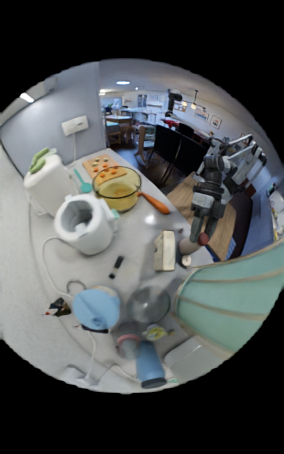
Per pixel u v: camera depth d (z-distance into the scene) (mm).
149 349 146
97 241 243
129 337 153
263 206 849
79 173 494
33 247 329
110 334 212
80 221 322
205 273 177
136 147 2262
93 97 223
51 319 189
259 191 1278
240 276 73
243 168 181
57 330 168
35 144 292
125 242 344
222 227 435
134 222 373
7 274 135
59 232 207
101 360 141
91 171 475
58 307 205
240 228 1323
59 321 213
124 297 272
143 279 295
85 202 251
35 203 424
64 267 306
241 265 89
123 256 325
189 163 1081
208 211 194
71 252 328
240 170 202
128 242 344
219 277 122
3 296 76
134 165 1886
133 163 1917
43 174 207
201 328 82
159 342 189
